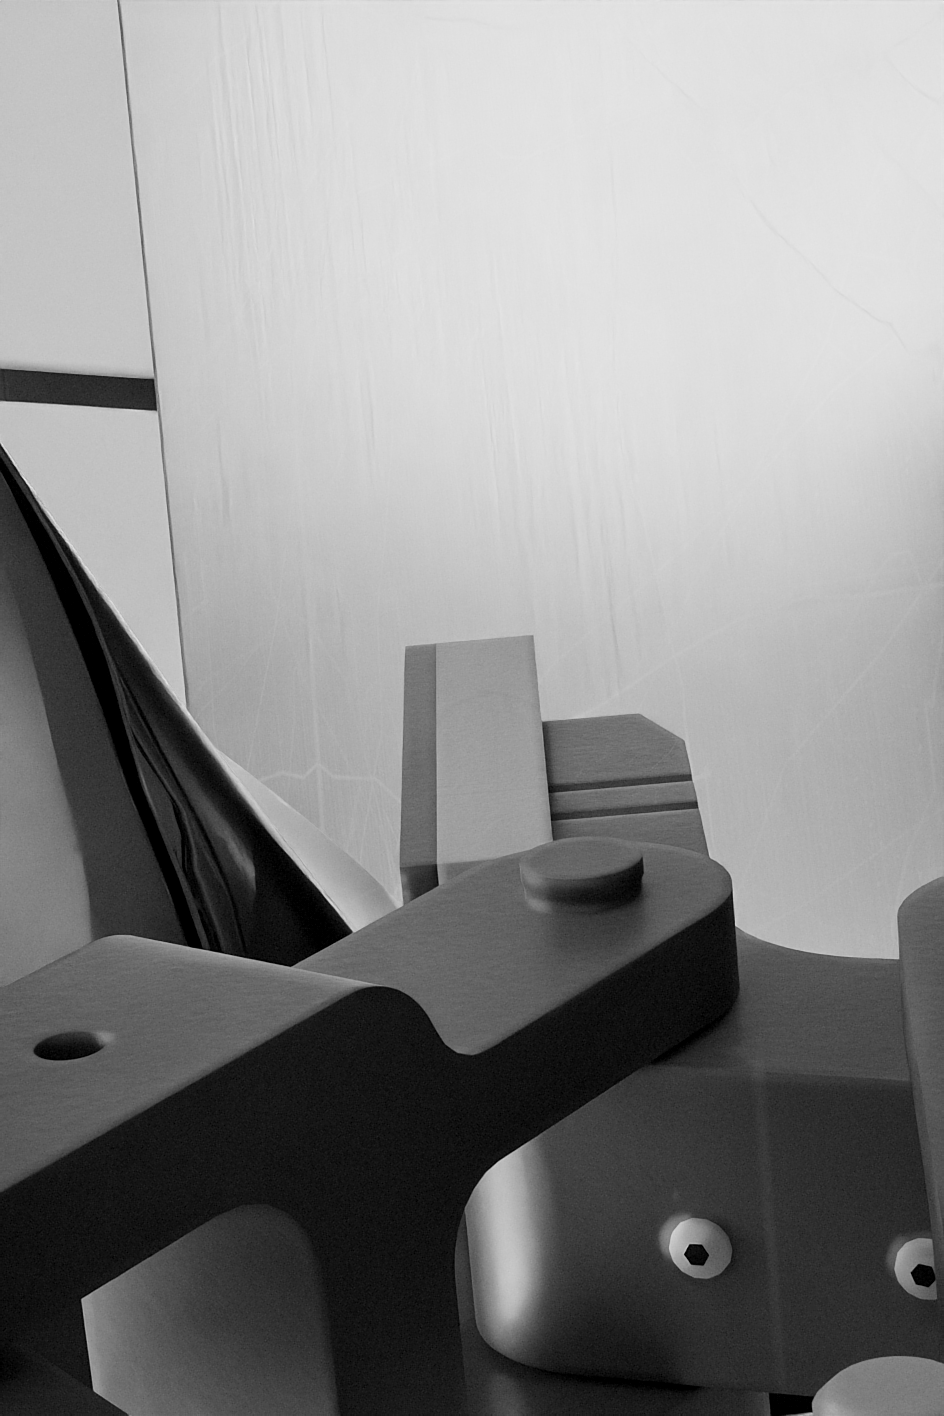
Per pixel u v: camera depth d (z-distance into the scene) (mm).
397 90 250
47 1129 117
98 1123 118
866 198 210
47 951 172
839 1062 142
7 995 129
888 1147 141
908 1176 141
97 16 558
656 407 226
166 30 275
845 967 151
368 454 252
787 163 216
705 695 222
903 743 207
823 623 213
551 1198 146
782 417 216
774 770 216
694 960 144
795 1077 141
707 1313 146
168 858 176
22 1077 122
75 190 549
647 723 184
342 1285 128
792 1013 147
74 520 537
